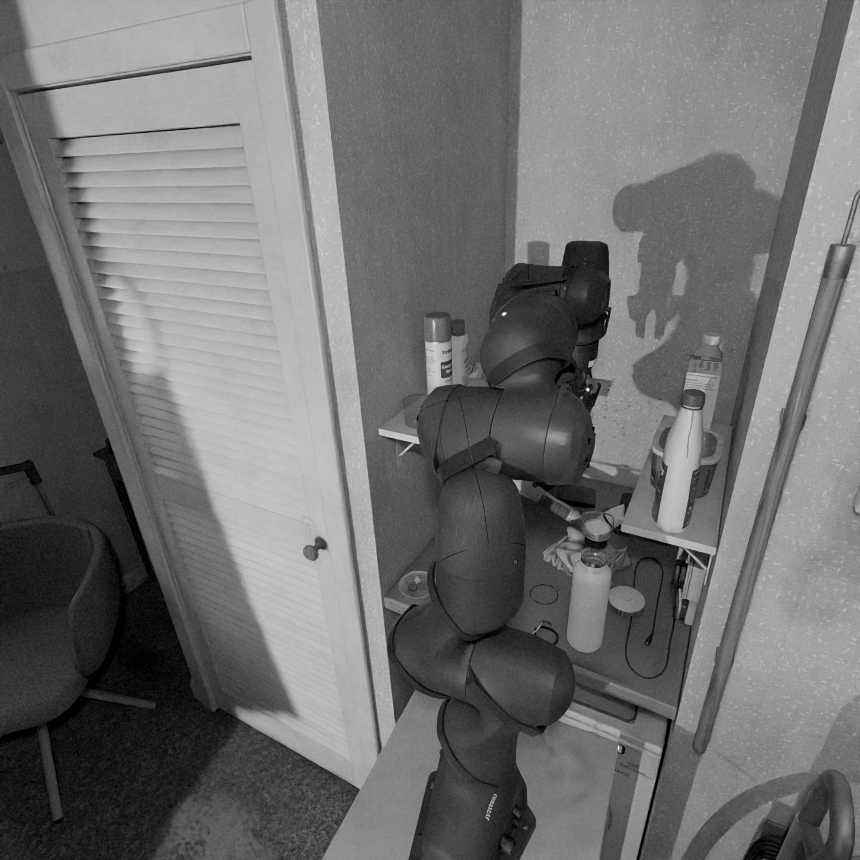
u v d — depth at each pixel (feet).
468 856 2.562
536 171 4.768
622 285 4.821
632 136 4.321
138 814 5.732
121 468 5.268
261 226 3.289
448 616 2.192
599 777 3.080
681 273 4.559
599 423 5.470
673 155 4.244
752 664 2.966
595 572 3.456
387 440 3.933
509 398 2.113
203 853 5.387
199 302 3.895
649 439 5.291
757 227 4.180
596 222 4.708
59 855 5.419
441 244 4.094
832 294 2.037
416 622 2.457
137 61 3.143
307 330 3.382
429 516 4.808
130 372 4.708
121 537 8.466
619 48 4.126
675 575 3.639
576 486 5.475
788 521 2.558
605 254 3.179
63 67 3.439
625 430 5.370
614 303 4.918
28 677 5.465
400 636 2.493
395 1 3.107
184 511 5.173
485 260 4.843
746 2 3.690
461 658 2.343
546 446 2.002
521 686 2.245
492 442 2.056
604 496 5.414
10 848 5.492
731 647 2.870
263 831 5.542
